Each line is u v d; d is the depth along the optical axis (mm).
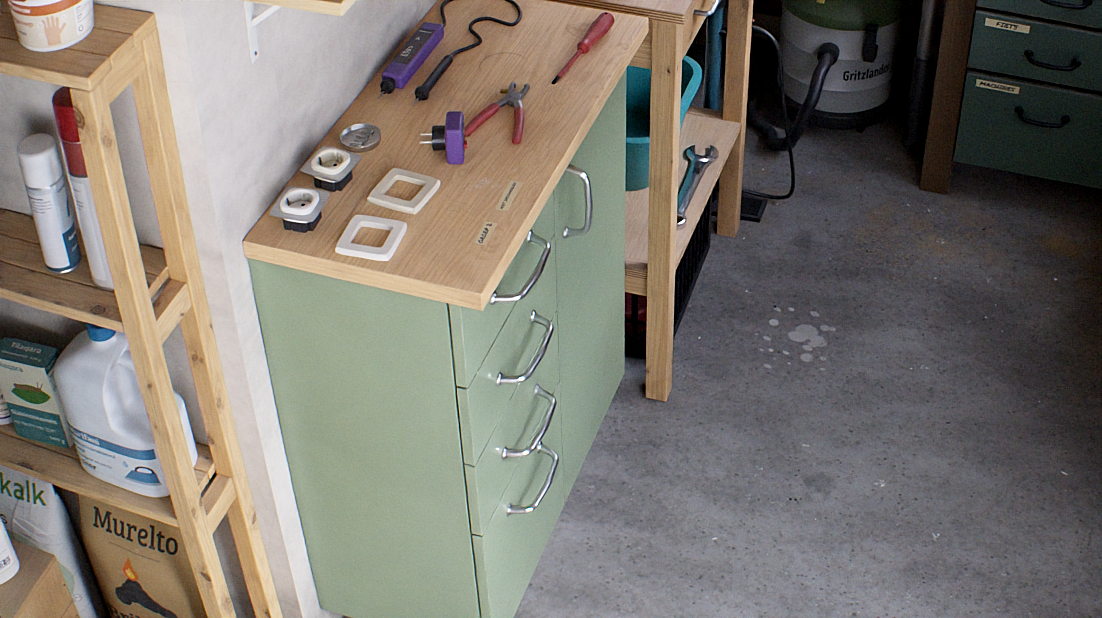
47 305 1943
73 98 1709
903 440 3117
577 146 2331
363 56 2366
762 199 3718
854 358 3306
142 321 1909
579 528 2882
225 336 2119
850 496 2987
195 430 2266
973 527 2936
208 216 1990
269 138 2103
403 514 2337
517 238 2124
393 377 2160
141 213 2021
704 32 4265
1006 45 3491
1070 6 3347
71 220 1969
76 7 1721
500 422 2316
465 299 2028
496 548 2407
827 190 3782
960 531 2927
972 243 3646
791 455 3068
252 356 2165
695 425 3120
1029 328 3413
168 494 2175
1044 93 3538
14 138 2006
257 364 2186
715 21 3412
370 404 2206
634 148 3109
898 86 4010
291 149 2178
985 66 3535
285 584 2444
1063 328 3419
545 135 2311
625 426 3106
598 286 2753
